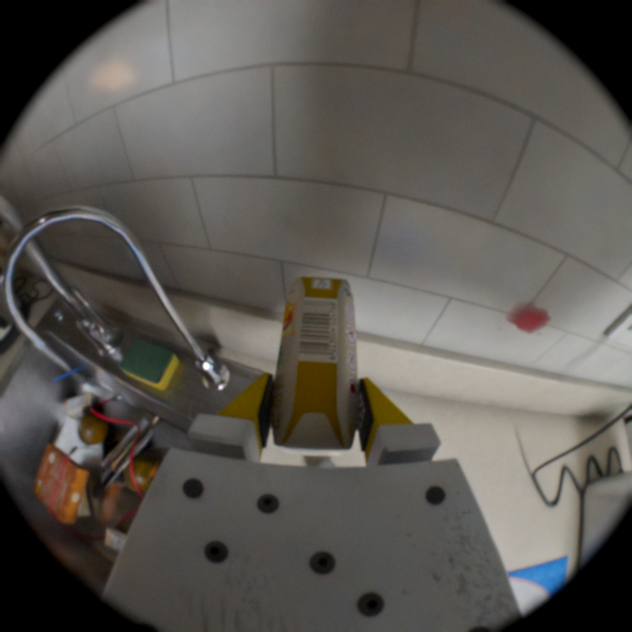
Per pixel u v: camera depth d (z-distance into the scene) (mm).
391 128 111
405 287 199
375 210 154
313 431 96
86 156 148
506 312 186
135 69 88
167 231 212
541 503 198
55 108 98
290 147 133
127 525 276
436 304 203
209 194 171
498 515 201
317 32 75
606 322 148
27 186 185
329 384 107
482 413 297
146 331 357
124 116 119
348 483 59
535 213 117
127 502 308
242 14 66
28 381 288
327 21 69
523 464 241
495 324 200
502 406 296
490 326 204
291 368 111
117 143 138
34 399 300
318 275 213
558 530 162
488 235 142
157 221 204
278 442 94
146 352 301
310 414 98
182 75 97
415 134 110
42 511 188
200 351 259
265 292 249
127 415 428
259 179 155
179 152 144
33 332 98
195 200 178
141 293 299
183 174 160
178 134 133
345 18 66
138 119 122
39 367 321
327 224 172
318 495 55
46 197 200
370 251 181
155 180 167
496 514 202
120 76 90
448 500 52
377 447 78
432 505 51
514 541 172
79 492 255
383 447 72
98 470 332
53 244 294
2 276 66
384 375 295
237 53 87
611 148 60
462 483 56
